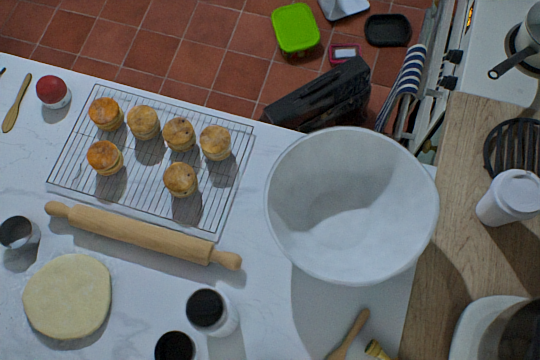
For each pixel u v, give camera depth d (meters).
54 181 0.980
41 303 0.872
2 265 0.926
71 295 0.874
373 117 1.984
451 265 0.864
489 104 0.969
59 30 2.260
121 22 2.251
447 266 0.864
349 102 1.738
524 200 0.768
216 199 0.941
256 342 0.842
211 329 0.664
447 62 1.199
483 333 0.728
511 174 0.784
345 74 1.651
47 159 0.999
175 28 2.217
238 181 0.951
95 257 0.918
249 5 2.232
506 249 0.867
